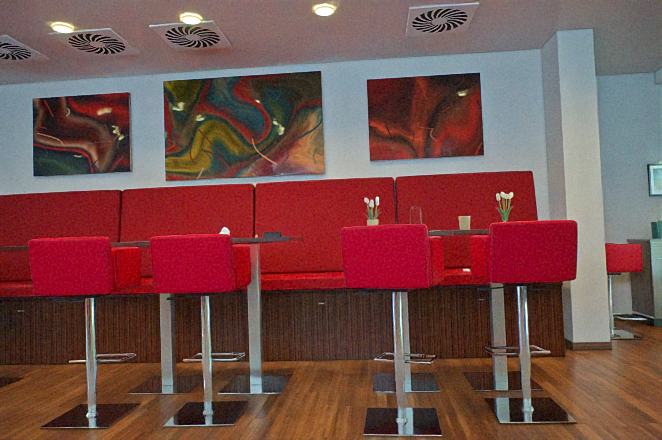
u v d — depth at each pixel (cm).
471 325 402.6
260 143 481.1
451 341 403.6
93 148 495.6
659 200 543.0
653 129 546.0
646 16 402.2
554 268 260.9
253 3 357.0
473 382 333.2
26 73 481.5
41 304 434.9
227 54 452.3
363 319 410.3
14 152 508.5
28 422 289.4
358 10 374.0
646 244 505.9
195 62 469.3
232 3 355.8
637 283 526.4
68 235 483.7
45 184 504.4
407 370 337.6
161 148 495.1
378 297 409.8
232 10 366.6
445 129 466.2
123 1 346.9
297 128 478.4
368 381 348.2
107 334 428.8
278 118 480.3
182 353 422.5
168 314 353.7
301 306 415.0
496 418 269.9
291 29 403.6
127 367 412.8
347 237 258.0
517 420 262.5
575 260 260.6
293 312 415.5
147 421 284.5
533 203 449.0
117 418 287.5
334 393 324.0
